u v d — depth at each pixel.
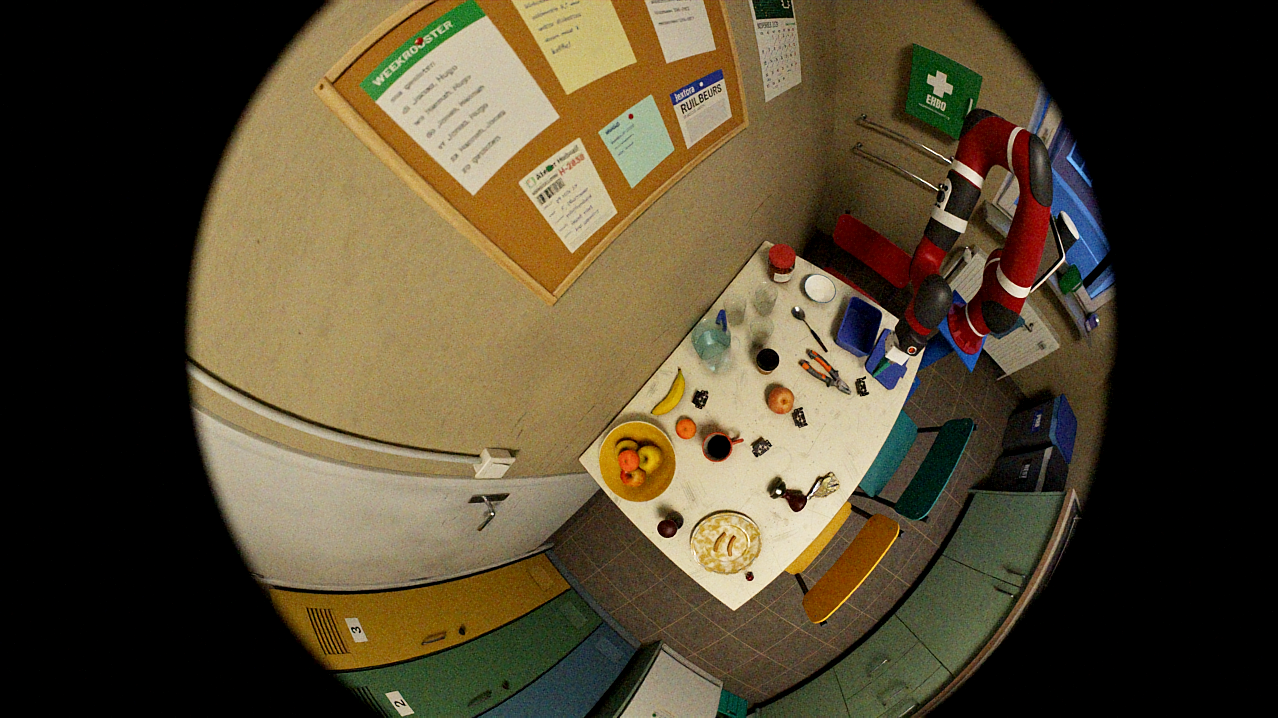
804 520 0.548
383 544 0.316
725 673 0.661
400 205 0.179
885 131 0.670
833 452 0.598
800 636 0.676
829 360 0.703
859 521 0.913
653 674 0.597
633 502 0.660
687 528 0.647
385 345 0.238
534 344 0.455
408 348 0.270
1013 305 0.182
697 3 0.194
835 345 0.712
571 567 1.289
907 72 0.328
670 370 0.867
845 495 0.532
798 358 0.742
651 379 0.876
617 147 0.330
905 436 0.701
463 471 0.468
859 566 0.406
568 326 0.495
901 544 0.720
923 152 0.576
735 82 0.371
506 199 0.271
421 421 0.333
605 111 0.278
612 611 1.082
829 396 0.664
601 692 0.432
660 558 1.191
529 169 0.267
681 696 0.460
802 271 0.844
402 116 0.117
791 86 0.490
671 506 0.690
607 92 0.259
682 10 0.199
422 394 0.317
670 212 0.513
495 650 0.426
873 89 0.536
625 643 0.858
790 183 0.858
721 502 0.652
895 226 1.044
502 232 0.293
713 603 0.972
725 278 0.891
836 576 0.452
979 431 0.712
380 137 0.111
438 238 0.238
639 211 0.436
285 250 0.073
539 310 0.424
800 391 0.703
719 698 0.467
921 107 0.376
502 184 0.255
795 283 0.836
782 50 0.370
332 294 0.149
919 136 0.533
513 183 0.264
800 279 0.835
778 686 0.473
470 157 0.205
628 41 0.212
